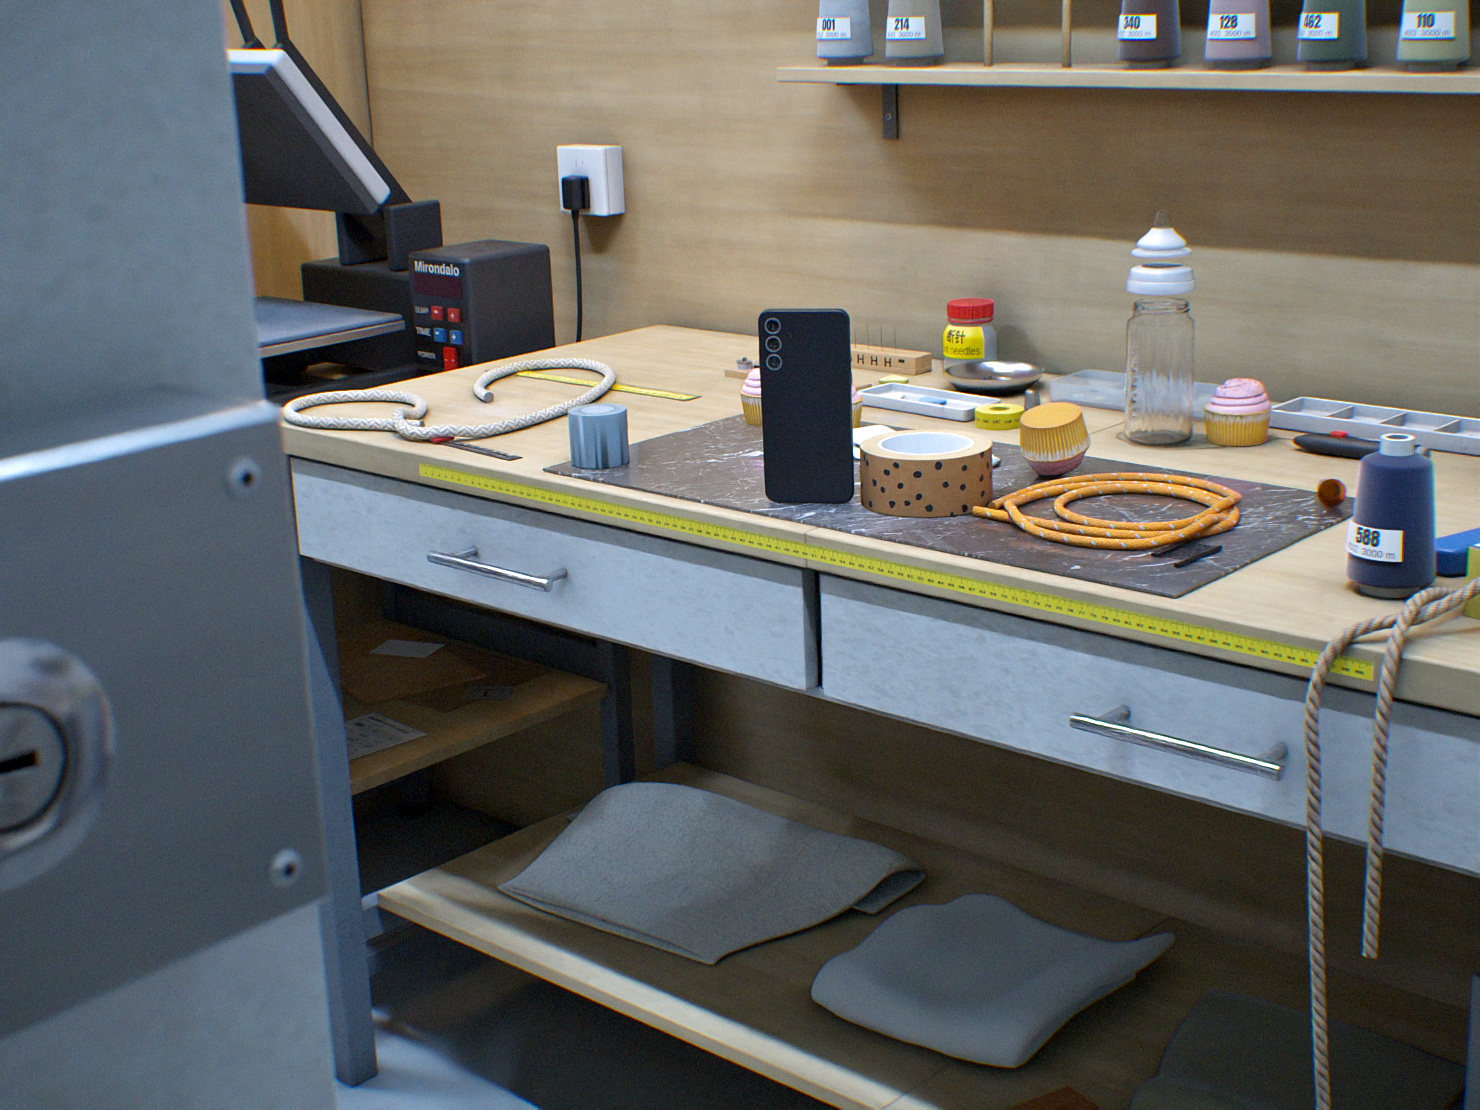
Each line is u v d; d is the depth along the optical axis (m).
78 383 0.317
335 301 2.822
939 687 1.660
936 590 1.631
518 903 2.378
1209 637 1.469
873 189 2.410
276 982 0.364
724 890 2.367
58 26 0.306
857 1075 1.989
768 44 2.467
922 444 1.805
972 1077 1.977
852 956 2.119
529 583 1.911
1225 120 2.085
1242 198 2.093
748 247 2.564
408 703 2.768
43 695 0.284
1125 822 2.374
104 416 0.306
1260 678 1.456
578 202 2.673
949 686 1.652
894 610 1.673
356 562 2.167
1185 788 1.520
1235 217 2.103
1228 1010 2.061
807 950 2.239
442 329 2.602
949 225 2.348
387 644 2.985
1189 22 2.088
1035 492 1.762
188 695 0.304
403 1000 2.645
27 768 0.285
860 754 2.634
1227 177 2.099
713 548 1.806
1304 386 2.094
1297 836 2.222
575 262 2.782
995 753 2.482
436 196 2.947
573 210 2.684
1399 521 1.461
